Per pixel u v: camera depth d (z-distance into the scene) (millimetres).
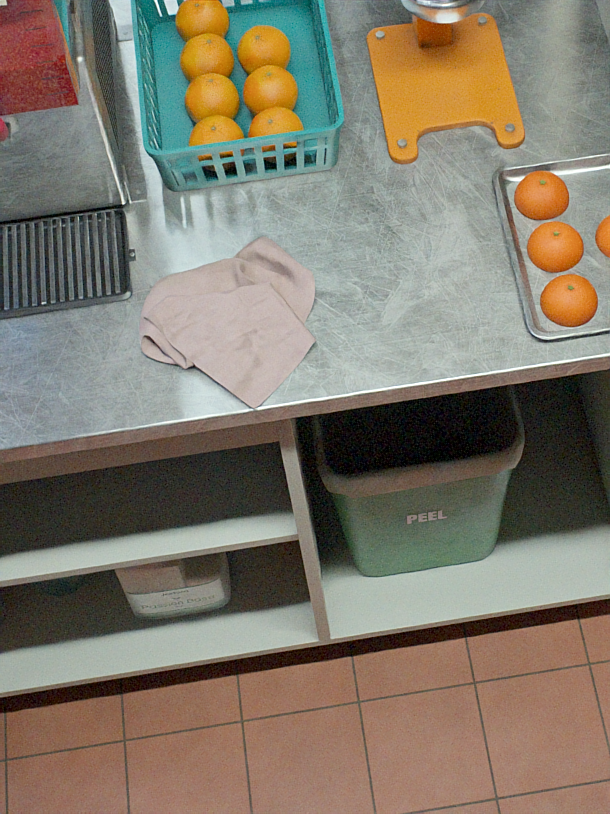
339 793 2633
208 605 2667
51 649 2666
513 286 2071
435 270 2090
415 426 2743
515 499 2788
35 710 2732
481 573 2713
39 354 2040
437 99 2236
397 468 2356
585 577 2701
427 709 2707
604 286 2063
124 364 2027
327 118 2238
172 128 2239
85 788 2654
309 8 2359
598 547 2731
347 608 2686
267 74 2193
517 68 2282
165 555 2339
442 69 2268
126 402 1995
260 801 2630
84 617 2696
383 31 2313
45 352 2042
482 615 2674
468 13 2054
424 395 2015
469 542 2643
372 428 2728
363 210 2150
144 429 1978
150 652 2656
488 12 2345
